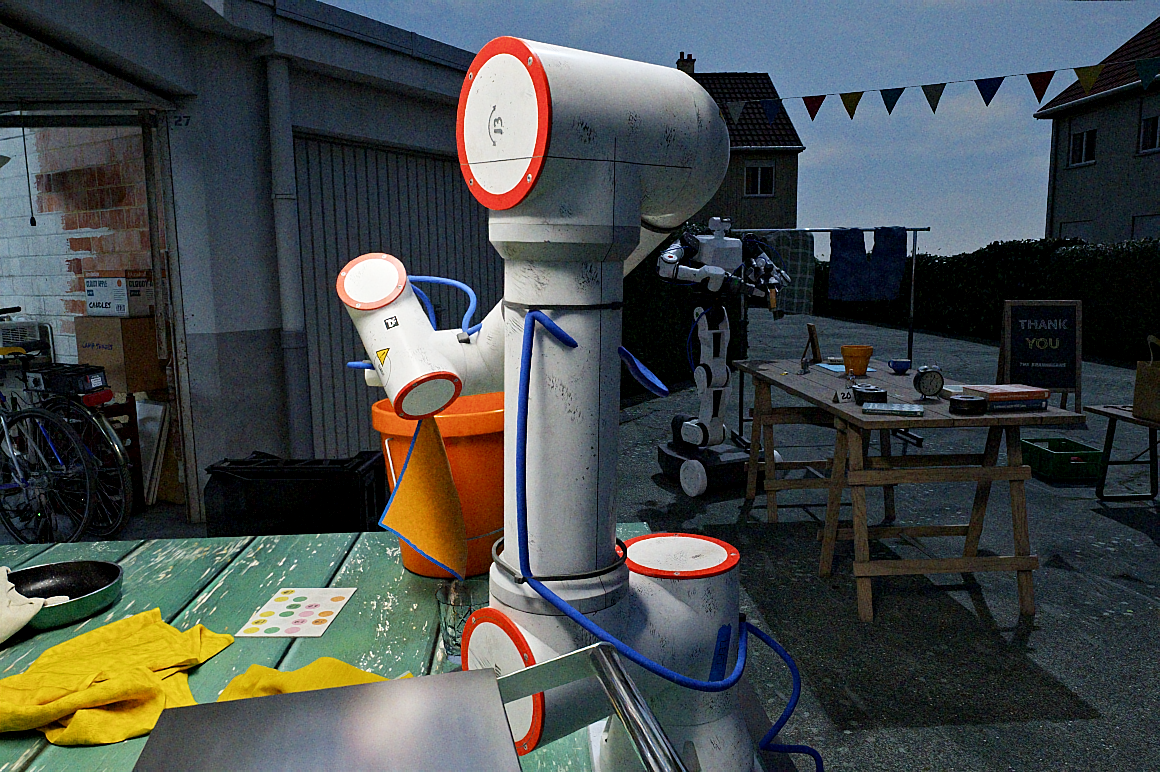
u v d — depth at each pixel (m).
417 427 1.191
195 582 1.333
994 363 10.221
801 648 2.699
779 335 14.794
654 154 0.596
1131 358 10.215
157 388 4.372
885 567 2.897
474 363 0.929
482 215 5.974
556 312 0.591
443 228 5.626
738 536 3.827
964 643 2.717
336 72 4.422
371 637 1.122
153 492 4.499
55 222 5.034
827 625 2.869
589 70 0.561
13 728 0.877
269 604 1.231
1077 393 6.621
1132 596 3.076
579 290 0.590
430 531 1.190
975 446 5.625
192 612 1.214
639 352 8.027
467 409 1.501
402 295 0.931
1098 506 4.209
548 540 0.624
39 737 0.891
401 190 5.264
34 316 5.319
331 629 1.149
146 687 0.913
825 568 3.293
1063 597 3.077
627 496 4.525
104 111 4.609
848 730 2.220
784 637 2.781
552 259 0.582
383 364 0.897
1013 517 2.971
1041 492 4.480
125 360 4.217
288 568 1.389
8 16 2.656
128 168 4.560
